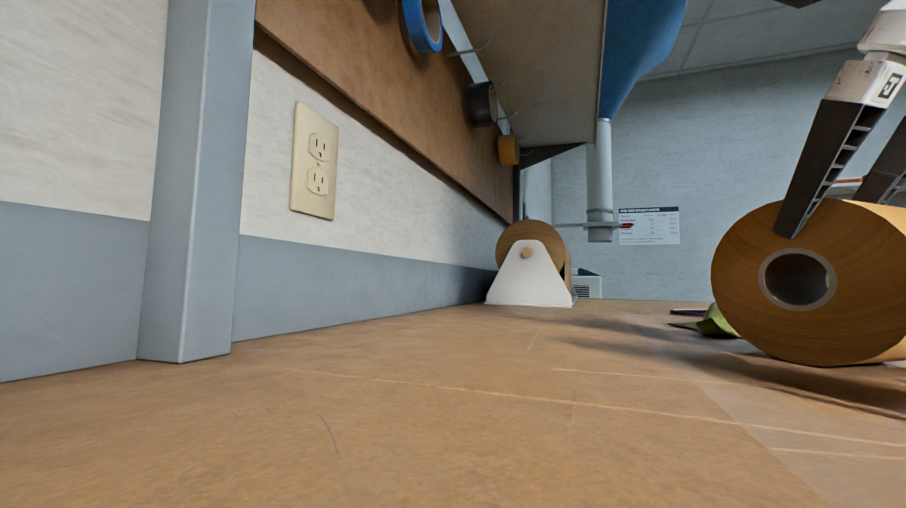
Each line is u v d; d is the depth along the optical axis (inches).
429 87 26.83
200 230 9.64
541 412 6.26
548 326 18.57
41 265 8.06
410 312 24.72
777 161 117.38
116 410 6.07
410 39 23.95
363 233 20.30
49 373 8.17
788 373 9.59
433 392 7.27
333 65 16.49
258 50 13.86
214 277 9.99
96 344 8.90
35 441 4.98
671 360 10.78
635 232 128.24
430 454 4.68
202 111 9.77
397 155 24.13
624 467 4.45
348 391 7.22
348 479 4.06
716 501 3.84
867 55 8.99
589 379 8.47
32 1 8.34
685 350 12.48
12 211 7.69
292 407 6.27
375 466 4.35
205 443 4.89
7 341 7.61
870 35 8.89
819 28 105.78
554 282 34.62
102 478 4.08
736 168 120.63
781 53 116.67
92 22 9.30
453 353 11.23
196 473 4.16
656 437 5.35
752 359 11.26
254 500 3.67
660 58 72.65
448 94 30.62
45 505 3.62
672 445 5.10
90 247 8.81
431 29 24.81
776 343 11.23
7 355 7.61
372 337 13.98
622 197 130.75
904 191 106.90
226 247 10.33
